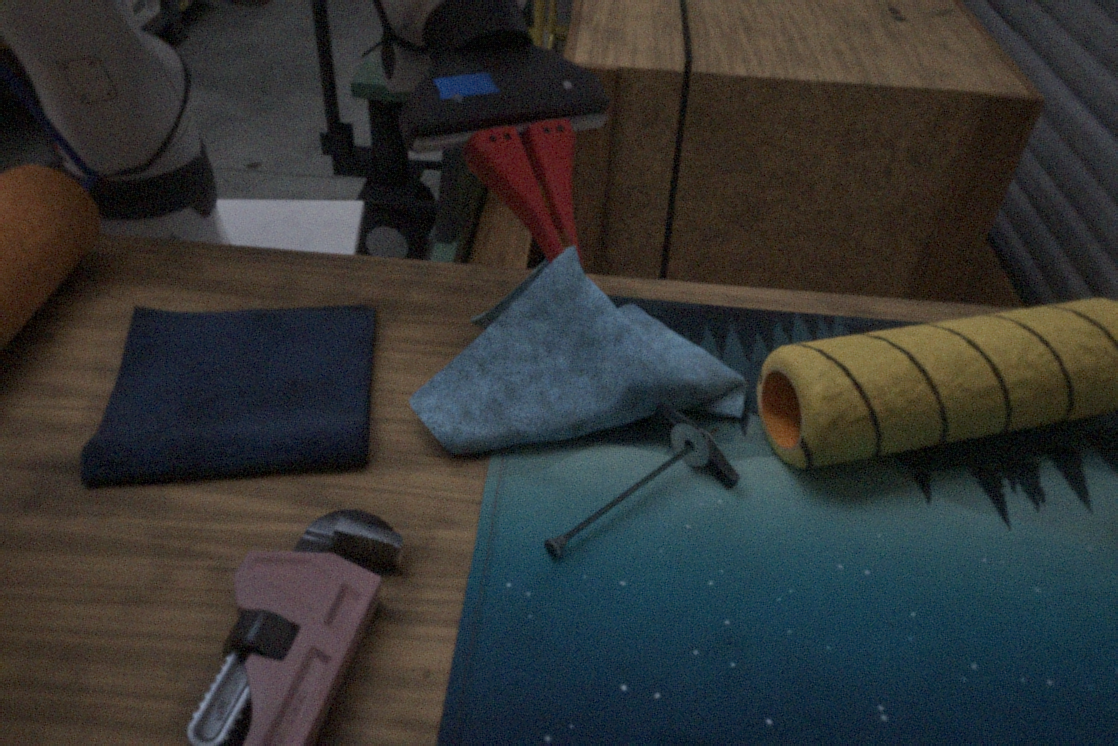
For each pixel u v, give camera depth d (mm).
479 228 2101
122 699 393
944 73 1629
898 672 421
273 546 460
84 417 526
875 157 1661
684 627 433
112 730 382
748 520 488
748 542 476
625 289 655
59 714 387
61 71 674
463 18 515
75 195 612
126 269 644
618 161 1704
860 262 1805
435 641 422
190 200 781
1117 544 488
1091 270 1928
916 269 1806
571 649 421
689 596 447
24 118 2721
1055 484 521
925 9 1909
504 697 401
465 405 512
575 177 1712
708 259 1826
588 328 512
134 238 675
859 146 1650
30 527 462
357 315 601
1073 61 2105
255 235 950
